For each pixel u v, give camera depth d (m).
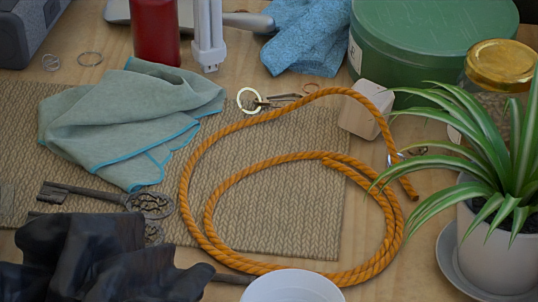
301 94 1.069
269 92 1.078
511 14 1.065
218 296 0.858
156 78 1.023
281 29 1.130
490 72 0.901
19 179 0.949
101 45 1.129
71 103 1.019
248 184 0.960
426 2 1.073
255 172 0.974
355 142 1.022
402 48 1.007
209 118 1.033
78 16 1.172
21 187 0.941
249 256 0.895
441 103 0.814
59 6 1.138
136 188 0.946
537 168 0.827
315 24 1.106
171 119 1.012
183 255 0.892
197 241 0.893
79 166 0.968
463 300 0.869
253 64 1.116
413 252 0.909
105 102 1.000
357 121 1.011
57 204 0.926
